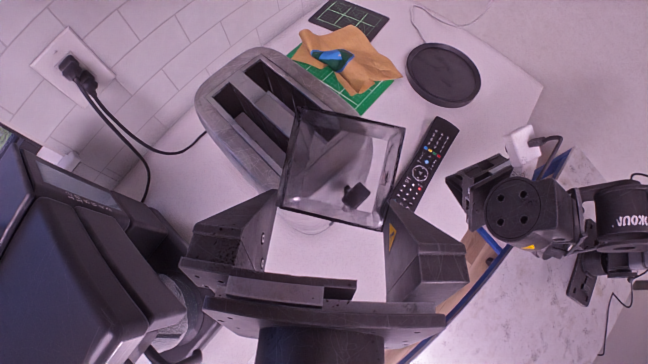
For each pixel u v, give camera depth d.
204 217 0.494
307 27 0.640
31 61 0.239
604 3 0.312
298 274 0.455
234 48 0.558
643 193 0.152
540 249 0.211
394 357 1.157
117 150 0.472
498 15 0.527
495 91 0.559
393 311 0.104
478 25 0.591
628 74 0.359
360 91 0.561
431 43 0.583
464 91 0.542
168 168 0.530
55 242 0.169
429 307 0.105
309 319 0.097
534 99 0.551
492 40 0.594
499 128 0.528
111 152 0.461
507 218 0.207
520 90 0.560
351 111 0.334
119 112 0.425
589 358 0.358
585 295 0.397
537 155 0.240
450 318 0.435
